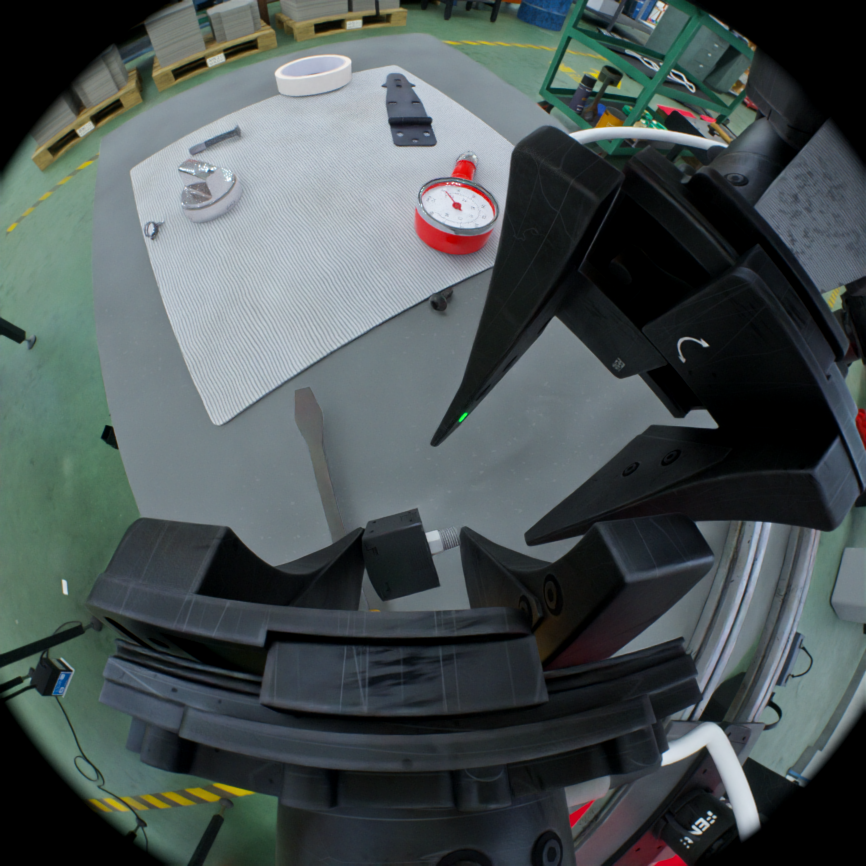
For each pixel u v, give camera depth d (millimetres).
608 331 111
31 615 546
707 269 55
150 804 480
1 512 579
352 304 219
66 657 554
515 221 67
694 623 218
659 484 90
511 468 218
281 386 206
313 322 213
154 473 183
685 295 75
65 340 726
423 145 256
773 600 235
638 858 125
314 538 194
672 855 134
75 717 502
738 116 2145
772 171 54
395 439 211
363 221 232
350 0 1035
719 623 196
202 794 547
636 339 97
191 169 177
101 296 194
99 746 498
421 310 228
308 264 220
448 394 220
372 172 243
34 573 582
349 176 240
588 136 100
